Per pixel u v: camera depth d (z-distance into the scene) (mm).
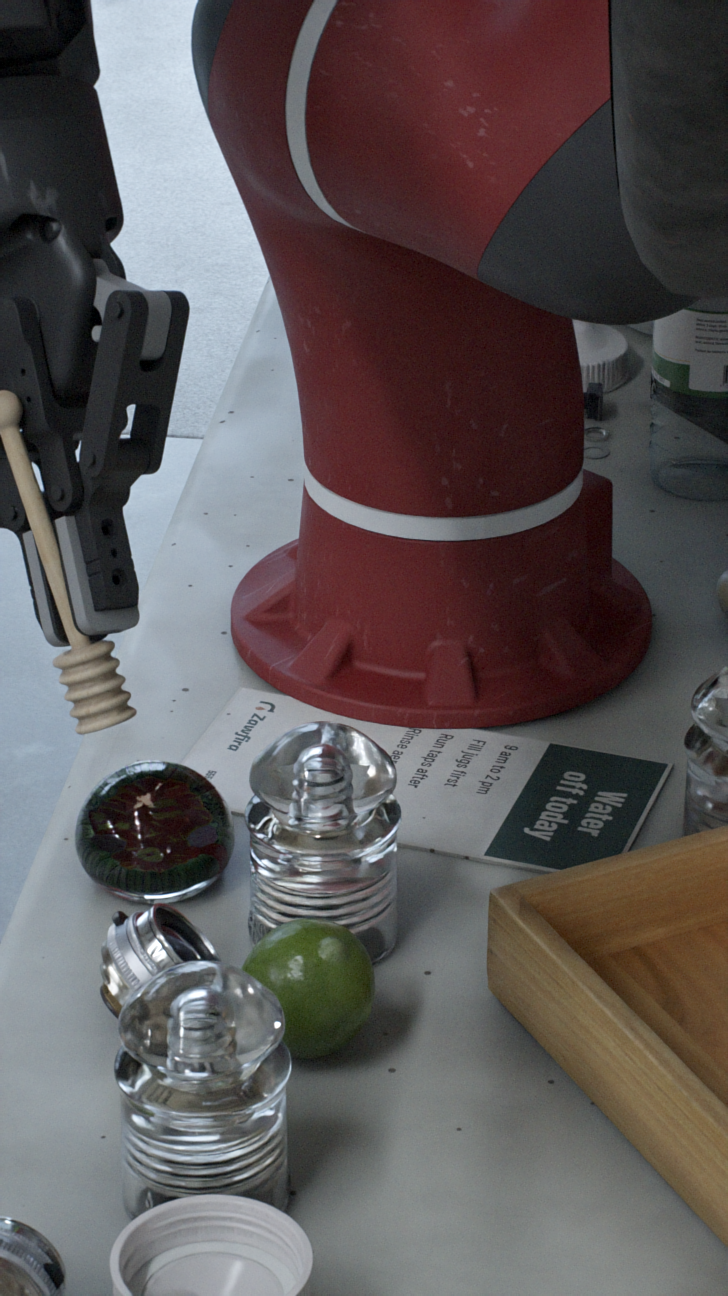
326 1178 1268
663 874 1378
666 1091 1244
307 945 1304
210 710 1580
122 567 1038
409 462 1538
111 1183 1263
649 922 1387
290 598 1632
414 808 1500
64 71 1042
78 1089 1316
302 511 1613
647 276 1306
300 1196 1258
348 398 1537
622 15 688
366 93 1341
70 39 1046
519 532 1565
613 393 1905
